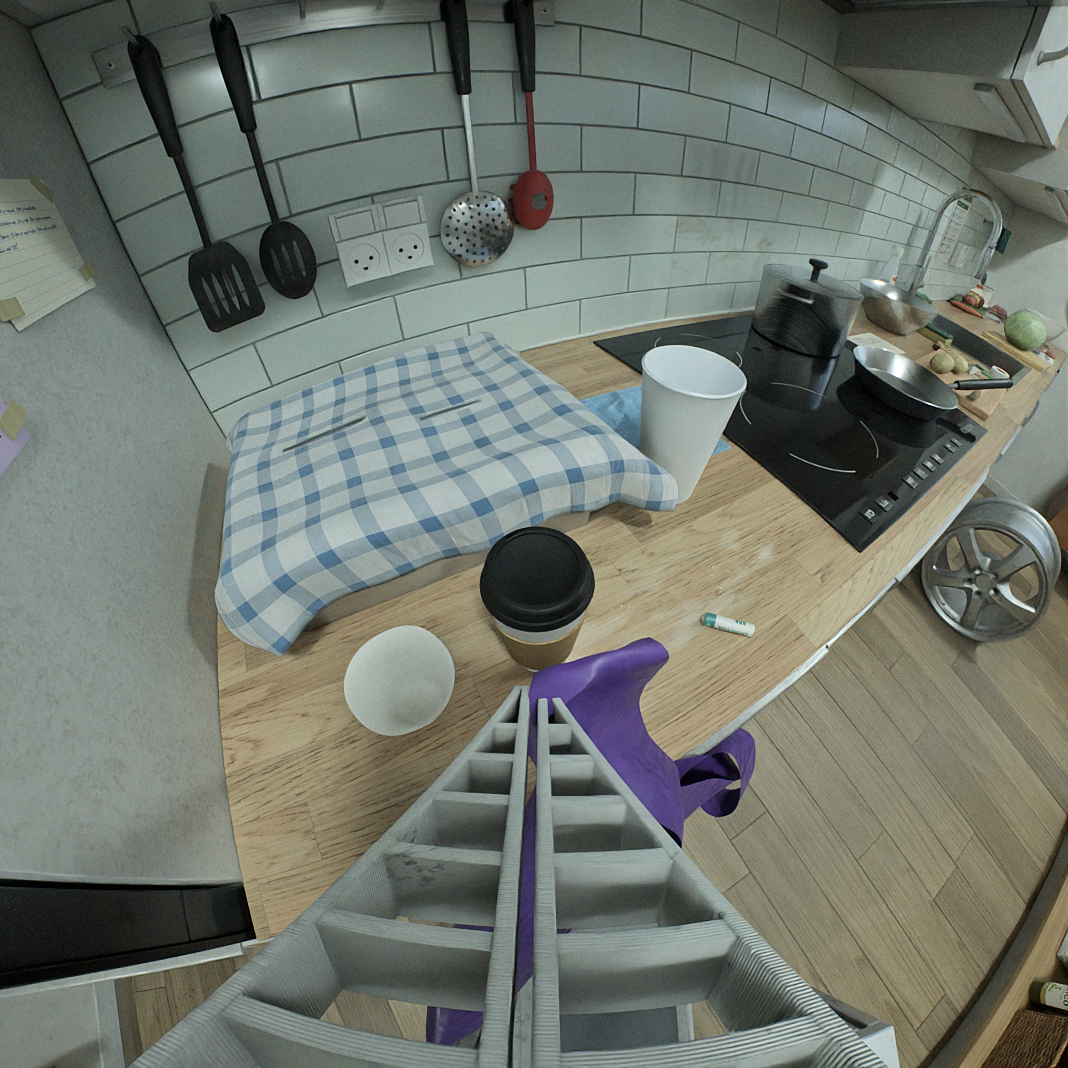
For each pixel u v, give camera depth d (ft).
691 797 0.904
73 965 0.221
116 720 0.533
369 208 1.218
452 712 0.905
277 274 1.226
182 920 0.454
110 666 0.573
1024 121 0.900
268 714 0.895
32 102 0.383
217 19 0.519
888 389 1.602
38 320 0.513
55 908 0.260
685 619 1.029
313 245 1.273
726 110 1.403
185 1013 1.689
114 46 0.452
